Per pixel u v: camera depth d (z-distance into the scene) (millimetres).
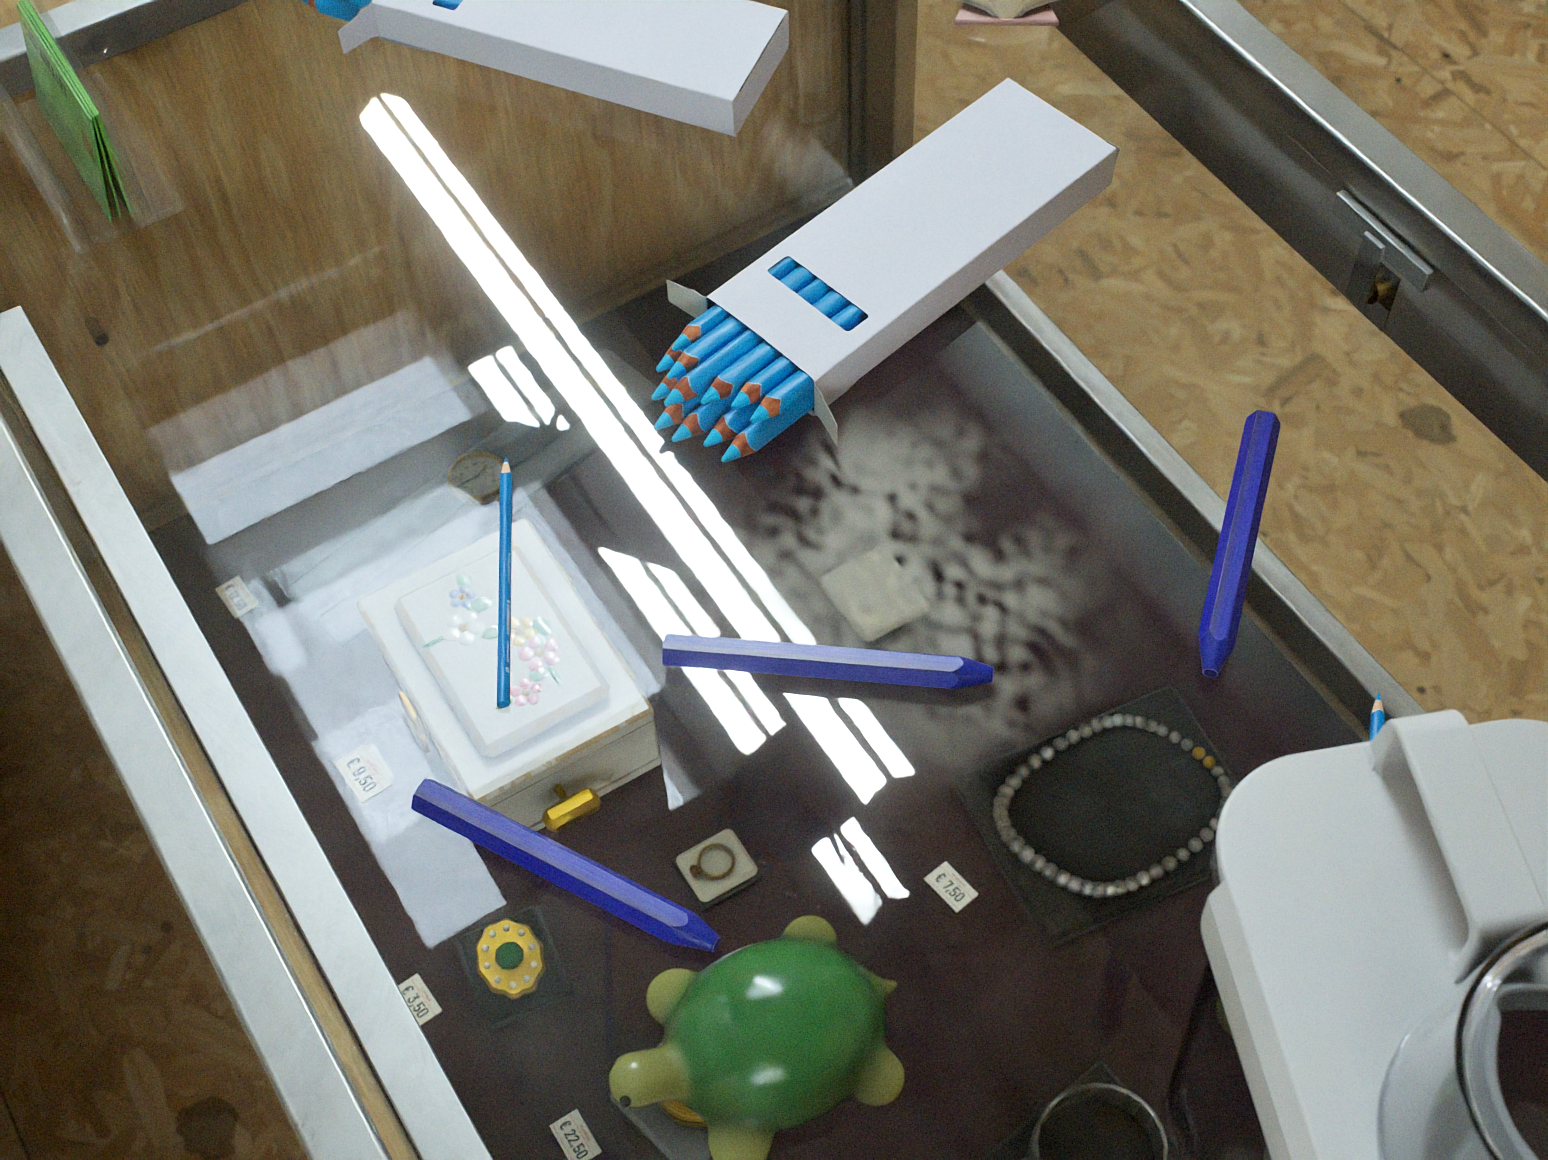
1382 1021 438
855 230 803
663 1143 968
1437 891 455
